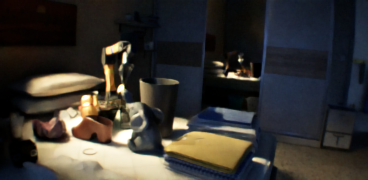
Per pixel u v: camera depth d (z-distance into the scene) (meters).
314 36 2.425
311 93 2.519
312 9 2.391
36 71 1.747
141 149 1.011
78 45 2.136
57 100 1.480
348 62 2.756
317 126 2.529
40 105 1.354
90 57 2.302
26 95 1.446
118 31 2.640
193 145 0.882
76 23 2.072
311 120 2.552
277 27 2.591
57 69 1.946
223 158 0.779
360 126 3.339
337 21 2.758
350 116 2.296
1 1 1.335
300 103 2.587
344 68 2.799
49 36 1.794
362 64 4.196
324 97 2.455
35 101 1.363
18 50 1.566
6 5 1.381
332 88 2.901
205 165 0.778
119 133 1.230
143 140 1.003
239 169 0.776
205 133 1.022
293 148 2.504
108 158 0.934
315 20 2.395
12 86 1.367
